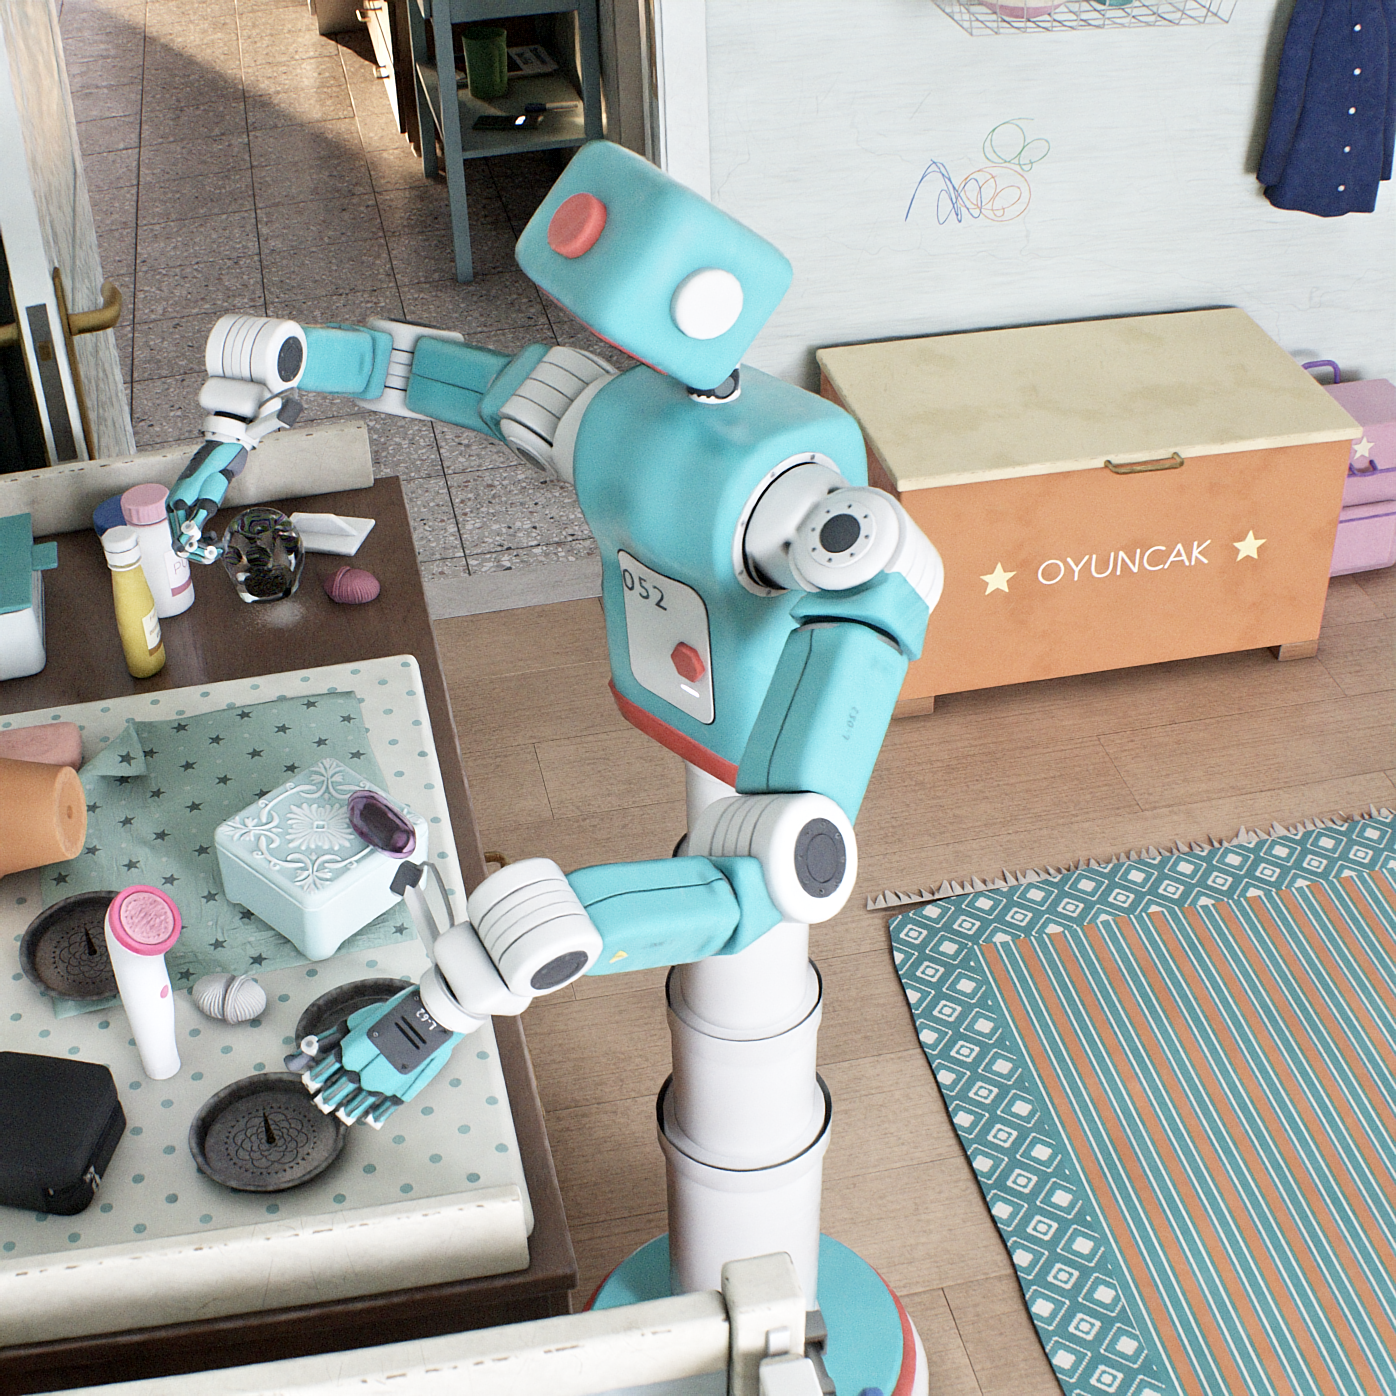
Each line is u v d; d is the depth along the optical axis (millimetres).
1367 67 2988
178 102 5689
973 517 2970
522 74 4713
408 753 1722
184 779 1709
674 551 1403
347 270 4636
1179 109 3105
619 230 1252
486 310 4418
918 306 3255
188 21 6346
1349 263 3335
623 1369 1202
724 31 2908
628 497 1406
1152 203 3204
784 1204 1871
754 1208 1862
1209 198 3215
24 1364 1284
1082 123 3095
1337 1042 2574
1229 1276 2292
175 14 6426
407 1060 1148
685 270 1244
